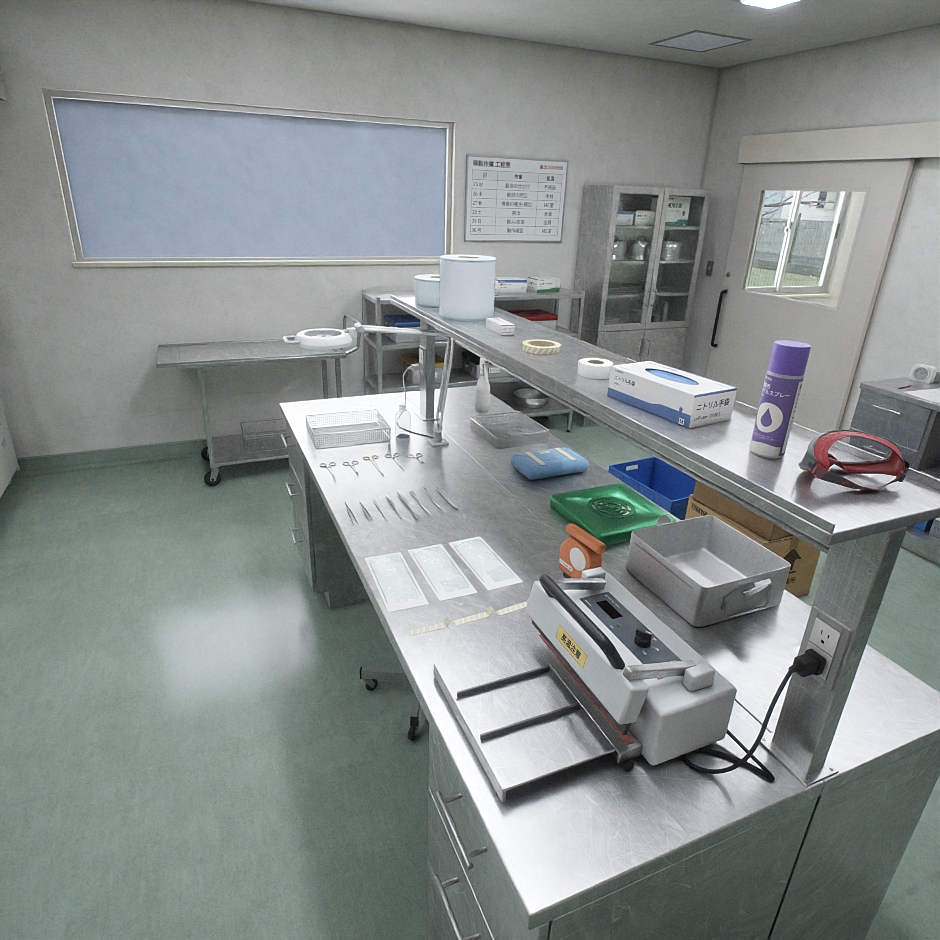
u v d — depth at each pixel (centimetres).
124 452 422.6
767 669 134.8
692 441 115.6
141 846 181.6
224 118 381.9
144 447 426.5
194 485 398.6
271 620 277.8
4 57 327.1
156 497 381.7
